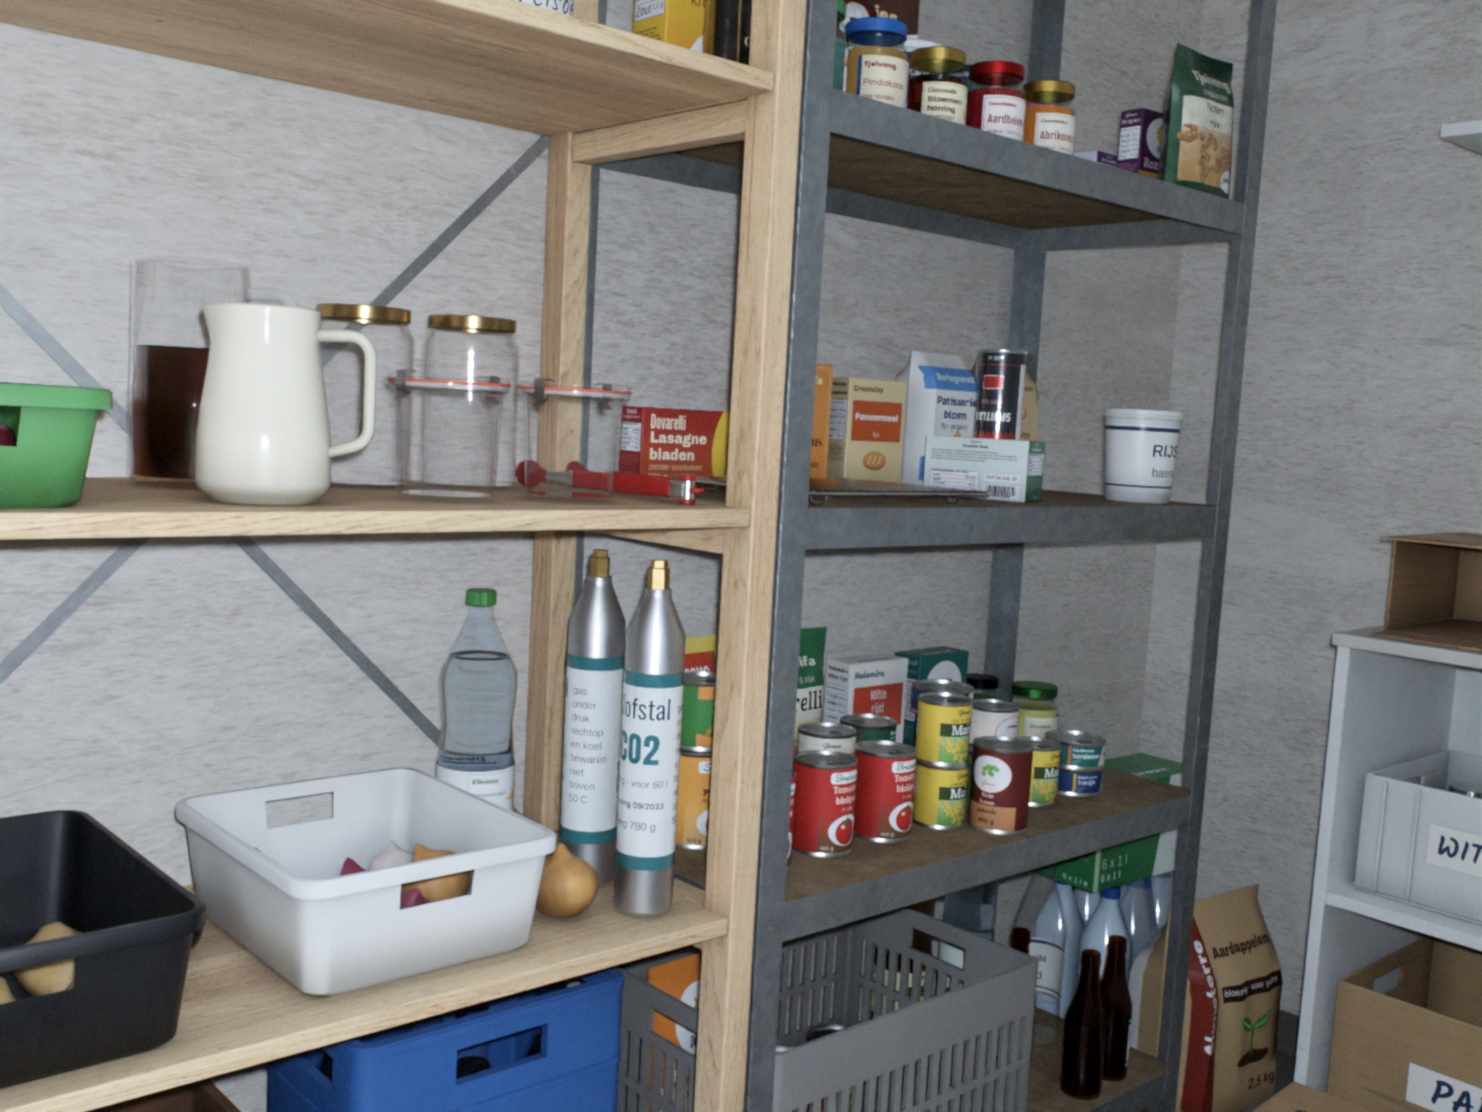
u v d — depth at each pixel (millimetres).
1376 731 2029
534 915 1397
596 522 1251
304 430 1102
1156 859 2361
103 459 1345
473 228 1581
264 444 1084
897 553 2127
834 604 2047
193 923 1059
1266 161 2426
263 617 1470
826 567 2027
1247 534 2474
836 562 2040
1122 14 2348
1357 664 1961
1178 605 2580
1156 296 2513
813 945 2103
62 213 1296
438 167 1544
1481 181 2167
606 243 1705
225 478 1085
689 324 1806
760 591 1391
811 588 2011
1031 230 2221
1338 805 1973
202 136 1371
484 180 1584
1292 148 2391
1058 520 1716
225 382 1085
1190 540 2557
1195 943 2173
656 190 1746
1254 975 2216
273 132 1418
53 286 1298
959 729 1760
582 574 1719
